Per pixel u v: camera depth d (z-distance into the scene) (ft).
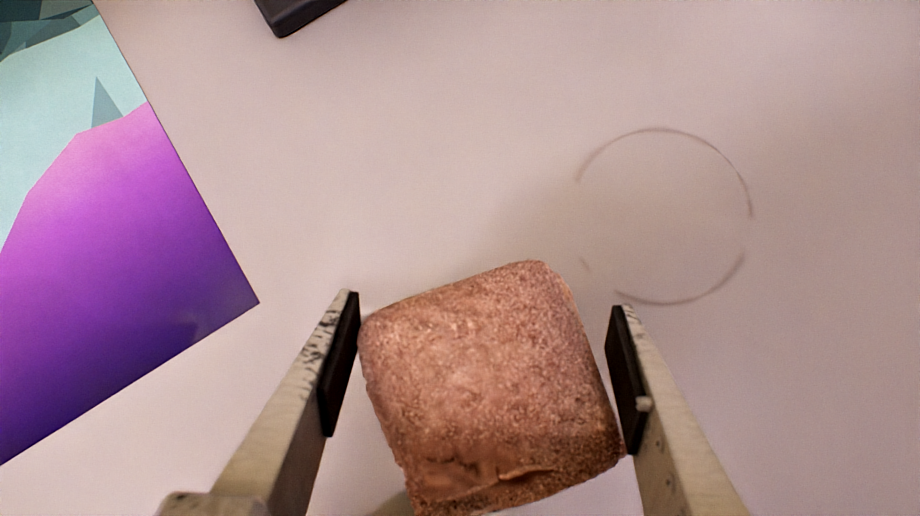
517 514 0.666
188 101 0.770
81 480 0.711
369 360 0.436
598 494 0.662
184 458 0.705
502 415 0.400
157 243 0.744
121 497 0.704
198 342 0.723
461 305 0.433
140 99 0.775
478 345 0.408
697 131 0.711
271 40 0.773
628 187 0.708
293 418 0.344
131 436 0.713
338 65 0.761
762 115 0.708
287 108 0.758
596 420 0.428
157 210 0.751
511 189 0.719
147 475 0.705
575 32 0.742
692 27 0.730
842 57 0.710
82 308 0.740
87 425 0.720
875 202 0.683
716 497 0.305
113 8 0.799
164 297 0.734
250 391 0.710
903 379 0.654
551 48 0.741
